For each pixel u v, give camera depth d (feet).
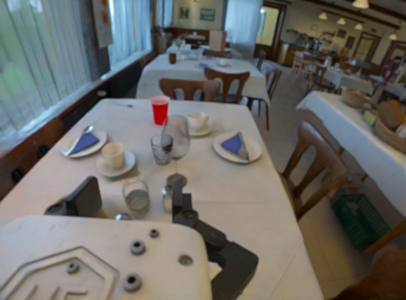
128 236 0.228
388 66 11.839
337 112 4.465
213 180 2.058
